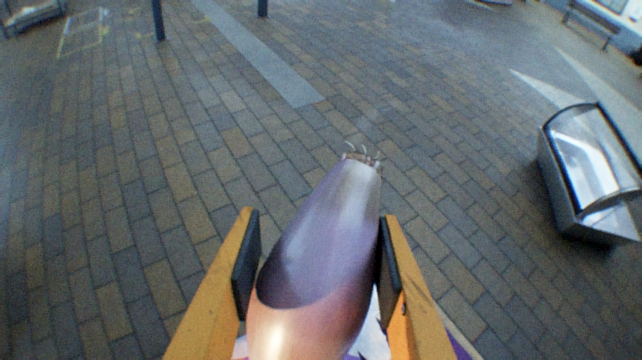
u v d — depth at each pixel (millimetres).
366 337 336
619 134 1289
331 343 84
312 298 83
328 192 93
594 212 1226
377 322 349
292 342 82
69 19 2882
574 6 6415
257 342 88
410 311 67
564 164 1501
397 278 78
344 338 86
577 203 1307
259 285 92
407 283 75
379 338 336
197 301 65
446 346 58
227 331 70
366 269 91
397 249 87
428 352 57
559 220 1501
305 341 82
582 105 1565
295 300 83
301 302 83
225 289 70
